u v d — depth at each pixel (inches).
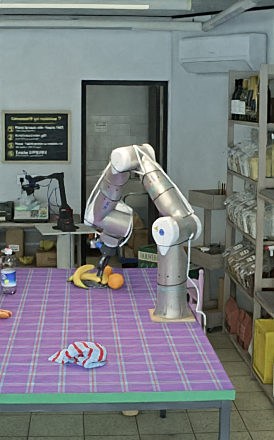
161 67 275.03
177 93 274.05
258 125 191.96
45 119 274.22
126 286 154.41
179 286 129.95
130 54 273.59
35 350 113.63
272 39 239.40
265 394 189.79
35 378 101.90
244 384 196.83
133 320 130.18
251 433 166.66
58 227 245.17
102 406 97.80
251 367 199.53
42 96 273.35
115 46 272.81
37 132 274.65
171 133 278.17
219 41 245.49
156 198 133.09
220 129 259.77
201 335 121.92
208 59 250.15
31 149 275.32
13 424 170.40
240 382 198.28
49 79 272.71
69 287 153.06
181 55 258.87
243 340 213.96
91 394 97.06
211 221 266.64
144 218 381.94
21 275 163.15
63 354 109.23
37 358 110.04
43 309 136.47
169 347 115.78
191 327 126.30
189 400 98.11
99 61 273.13
